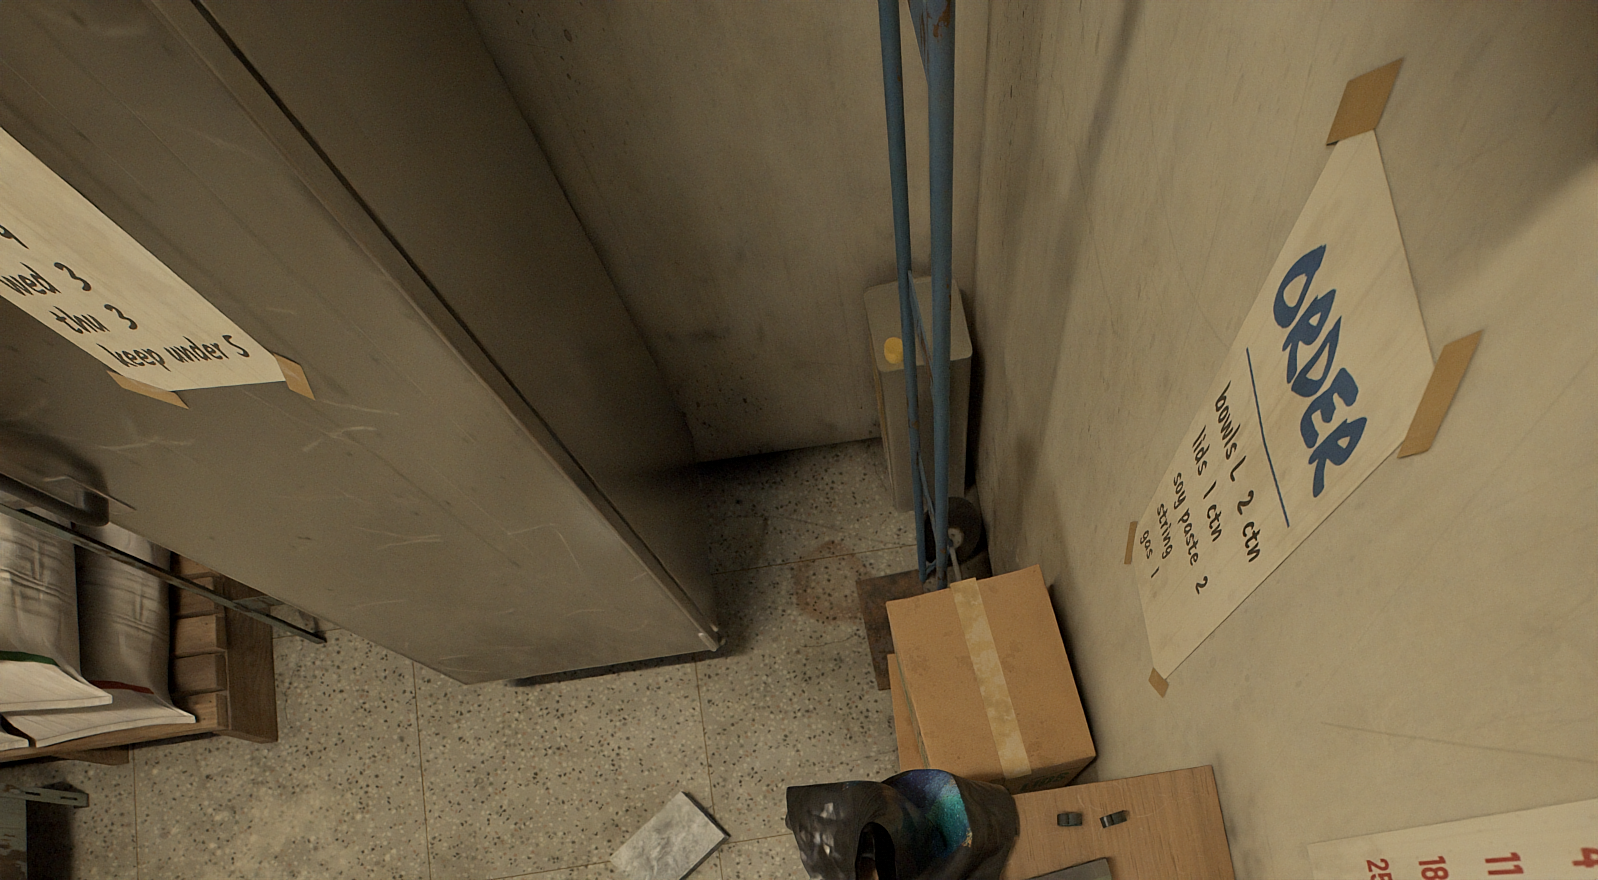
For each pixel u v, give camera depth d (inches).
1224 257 13.56
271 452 23.40
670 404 42.61
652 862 47.01
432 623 36.18
